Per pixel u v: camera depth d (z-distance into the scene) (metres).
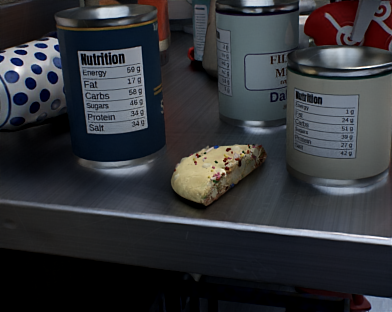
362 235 0.332
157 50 0.435
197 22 0.710
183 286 1.059
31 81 0.467
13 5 0.782
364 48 0.421
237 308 1.237
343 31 0.454
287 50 0.495
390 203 0.367
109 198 0.390
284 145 0.468
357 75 0.364
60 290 1.046
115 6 0.467
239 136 0.492
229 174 0.392
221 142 0.481
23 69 0.466
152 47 0.426
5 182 0.422
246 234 0.349
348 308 0.968
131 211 0.372
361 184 0.391
